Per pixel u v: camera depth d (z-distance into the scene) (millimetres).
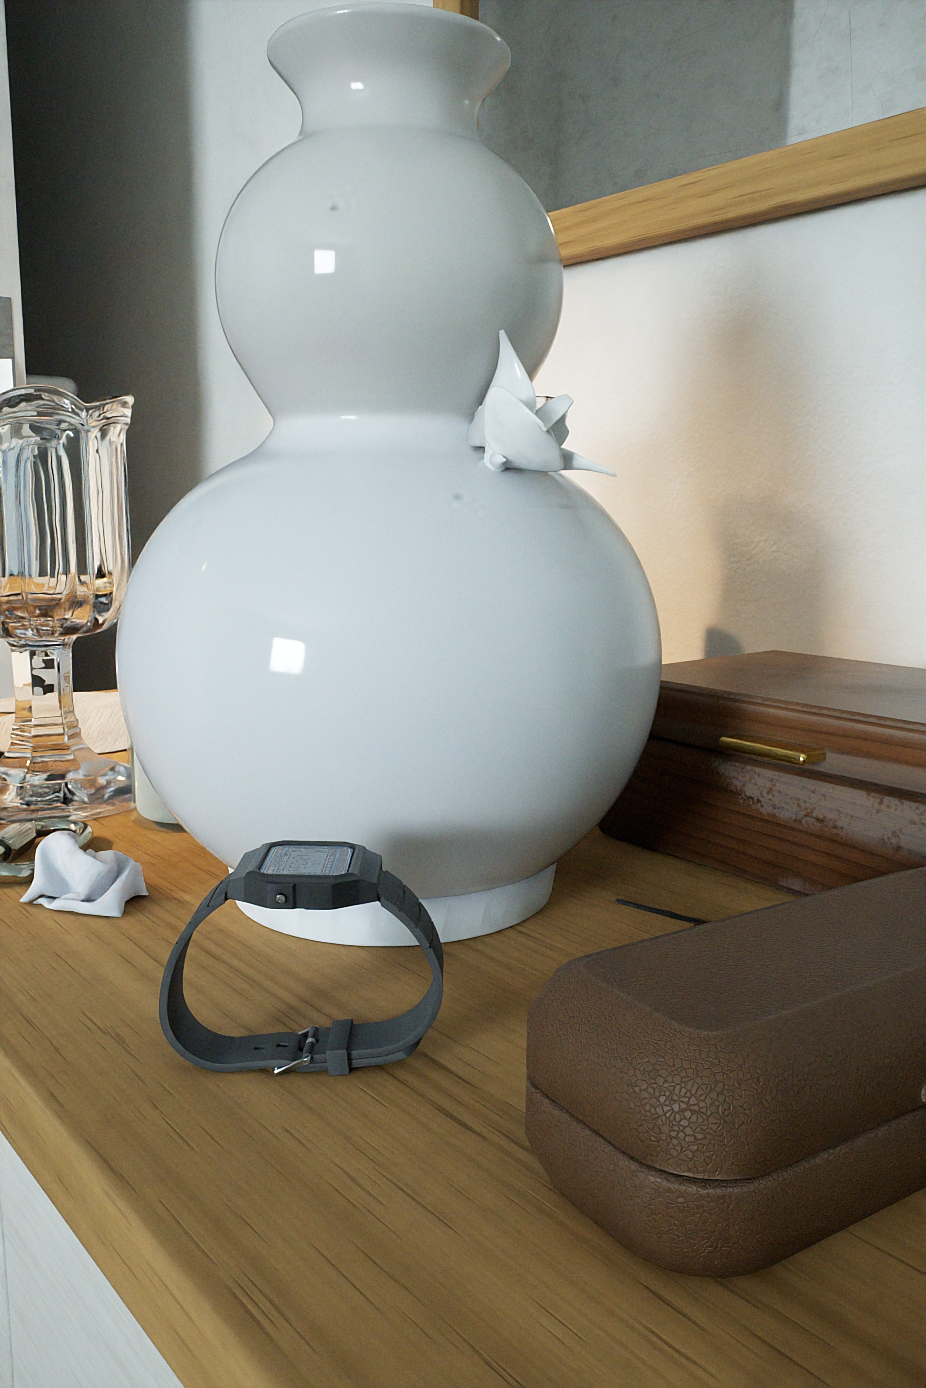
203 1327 214
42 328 1484
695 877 461
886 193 558
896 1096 230
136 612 373
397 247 348
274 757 341
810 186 566
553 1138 238
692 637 682
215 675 343
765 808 444
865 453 581
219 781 354
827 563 605
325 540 340
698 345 657
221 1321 211
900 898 291
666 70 640
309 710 334
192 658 348
